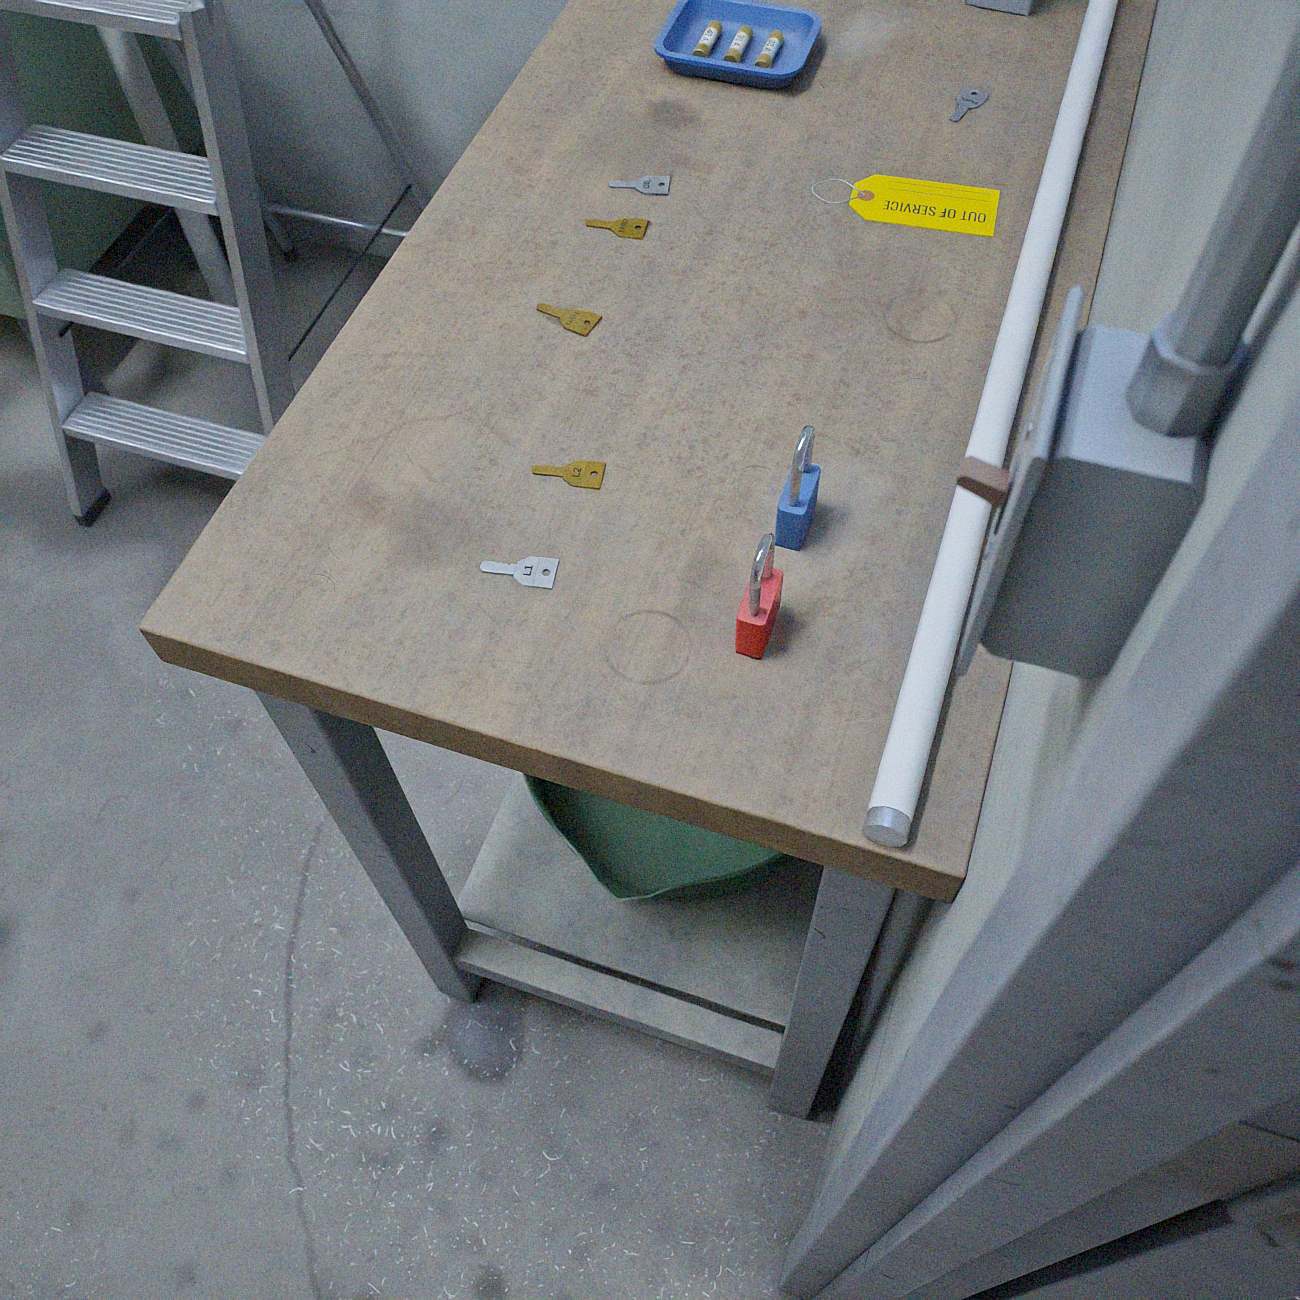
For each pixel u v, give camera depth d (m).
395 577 0.797
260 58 2.017
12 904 1.617
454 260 0.968
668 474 0.838
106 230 1.964
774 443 0.850
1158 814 0.255
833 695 0.737
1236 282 0.286
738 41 1.093
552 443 0.857
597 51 1.122
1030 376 0.877
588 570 0.795
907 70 1.090
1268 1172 0.423
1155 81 0.900
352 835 1.102
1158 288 0.545
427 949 1.366
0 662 1.831
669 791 0.709
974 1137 0.520
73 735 1.757
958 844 0.682
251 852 1.647
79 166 1.539
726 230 0.977
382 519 0.824
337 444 0.863
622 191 1.008
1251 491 0.225
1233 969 0.271
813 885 1.406
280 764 1.719
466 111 1.964
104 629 1.858
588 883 1.416
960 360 0.888
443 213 1.001
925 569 0.786
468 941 1.389
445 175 2.091
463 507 0.828
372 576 0.798
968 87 1.068
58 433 1.844
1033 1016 0.377
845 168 1.015
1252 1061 0.306
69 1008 1.537
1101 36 1.068
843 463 0.838
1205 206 0.469
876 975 1.358
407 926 1.310
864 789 0.702
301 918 1.593
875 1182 0.670
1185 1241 0.536
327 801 1.044
